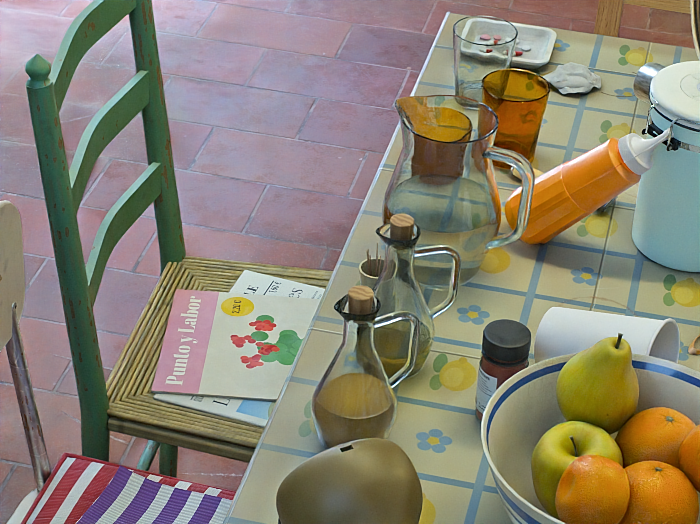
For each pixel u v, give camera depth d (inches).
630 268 72.45
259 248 125.21
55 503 74.89
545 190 71.50
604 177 70.00
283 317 88.62
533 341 68.07
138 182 87.63
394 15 156.06
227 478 105.14
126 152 135.09
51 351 114.45
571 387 57.89
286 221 128.20
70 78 78.00
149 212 128.41
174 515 73.64
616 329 63.90
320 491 54.45
